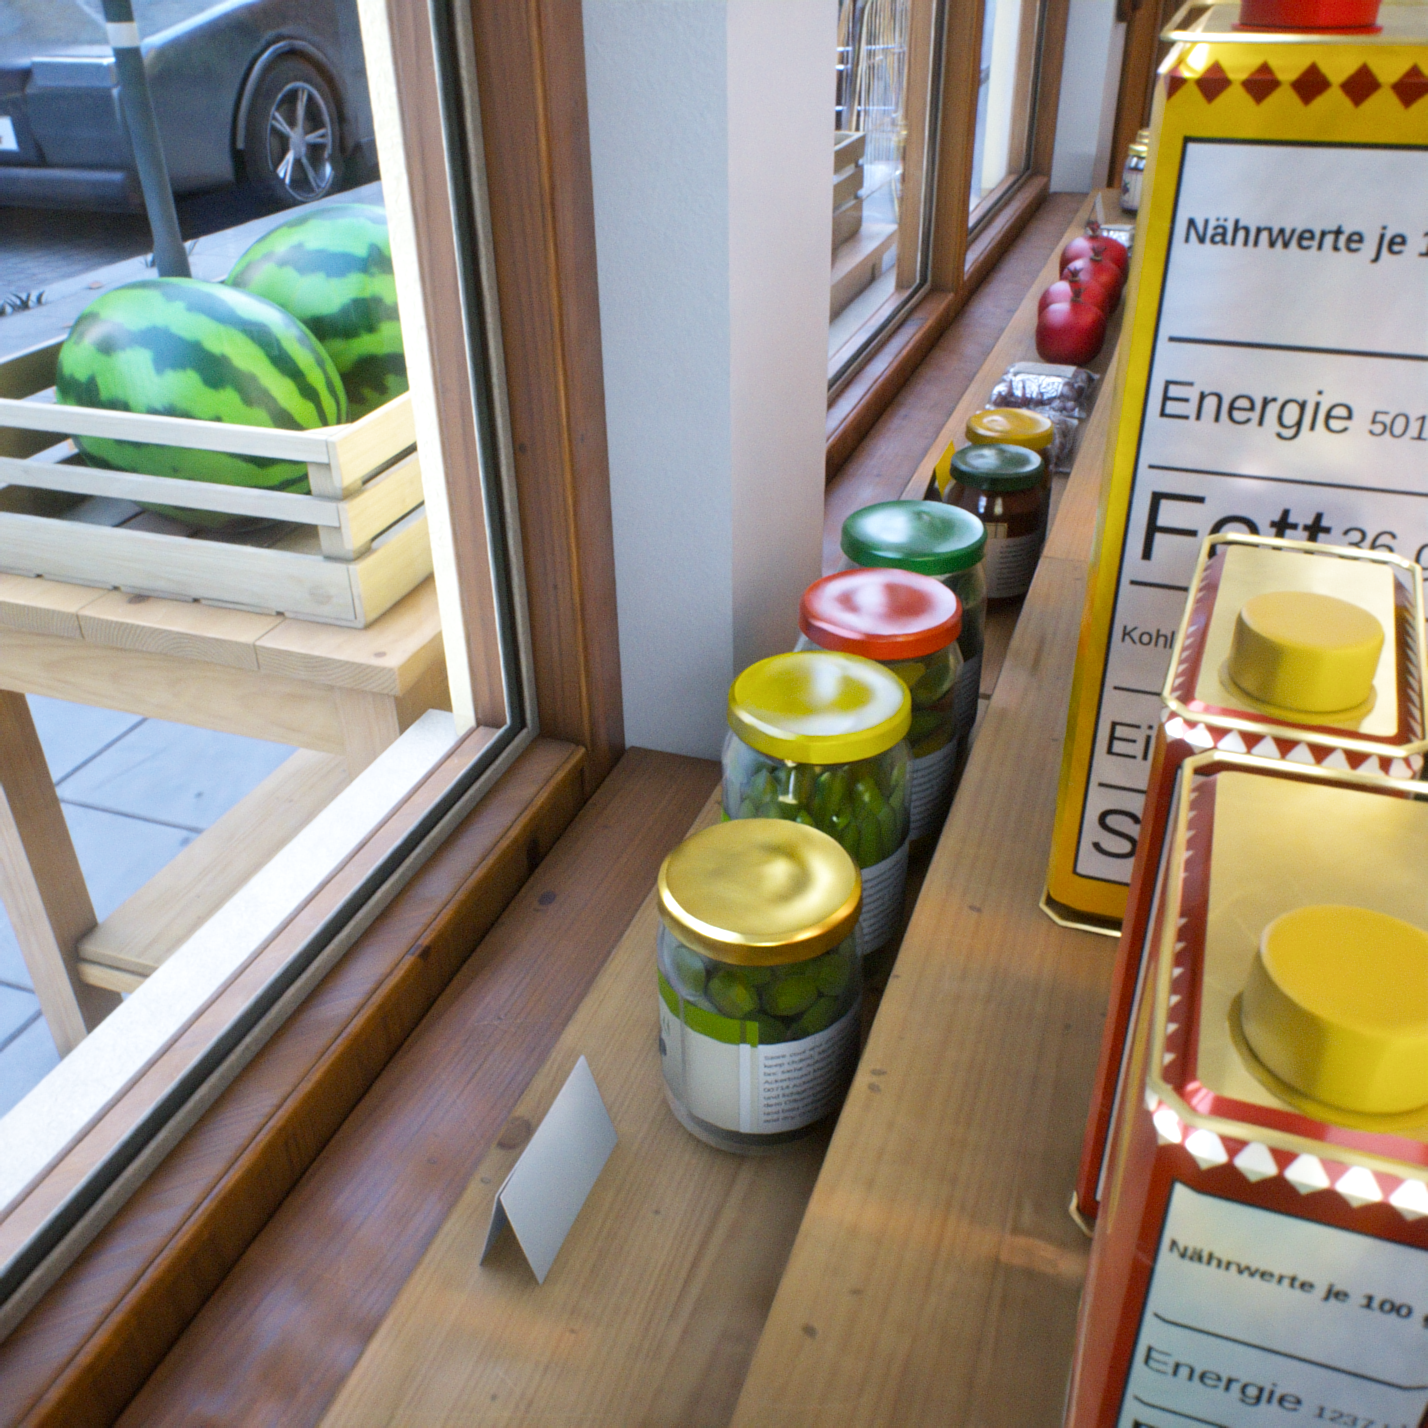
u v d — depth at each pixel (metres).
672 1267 0.523
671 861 0.549
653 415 0.752
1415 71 0.360
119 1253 0.503
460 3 0.605
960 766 0.821
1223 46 0.376
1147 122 3.621
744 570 0.807
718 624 0.805
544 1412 0.473
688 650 0.821
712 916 0.520
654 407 0.749
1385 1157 0.203
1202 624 0.358
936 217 1.679
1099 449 0.990
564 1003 0.665
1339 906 0.227
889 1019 0.490
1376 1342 0.220
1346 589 0.370
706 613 0.804
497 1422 0.470
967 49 1.575
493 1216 0.506
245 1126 0.554
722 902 0.527
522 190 0.649
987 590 0.980
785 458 0.851
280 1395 0.492
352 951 0.646
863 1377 0.371
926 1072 0.467
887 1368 0.373
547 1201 0.526
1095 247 1.712
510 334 0.689
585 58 0.668
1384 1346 0.220
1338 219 0.381
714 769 0.843
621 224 0.704
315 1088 0.577
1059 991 0.501
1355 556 0.390
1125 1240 0.237
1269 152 0.378
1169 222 0.397
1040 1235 0.410
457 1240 0.535
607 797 0.818
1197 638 0.352
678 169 0.680
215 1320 0.518
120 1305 0.484
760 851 0.554
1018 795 0.611
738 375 0.738
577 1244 0.532
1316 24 0.371
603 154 0.689
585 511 0.752
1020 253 2.050
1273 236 0.388
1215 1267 0.224
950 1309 0.389
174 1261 0.504
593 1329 0.501
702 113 0.662
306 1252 0.544
